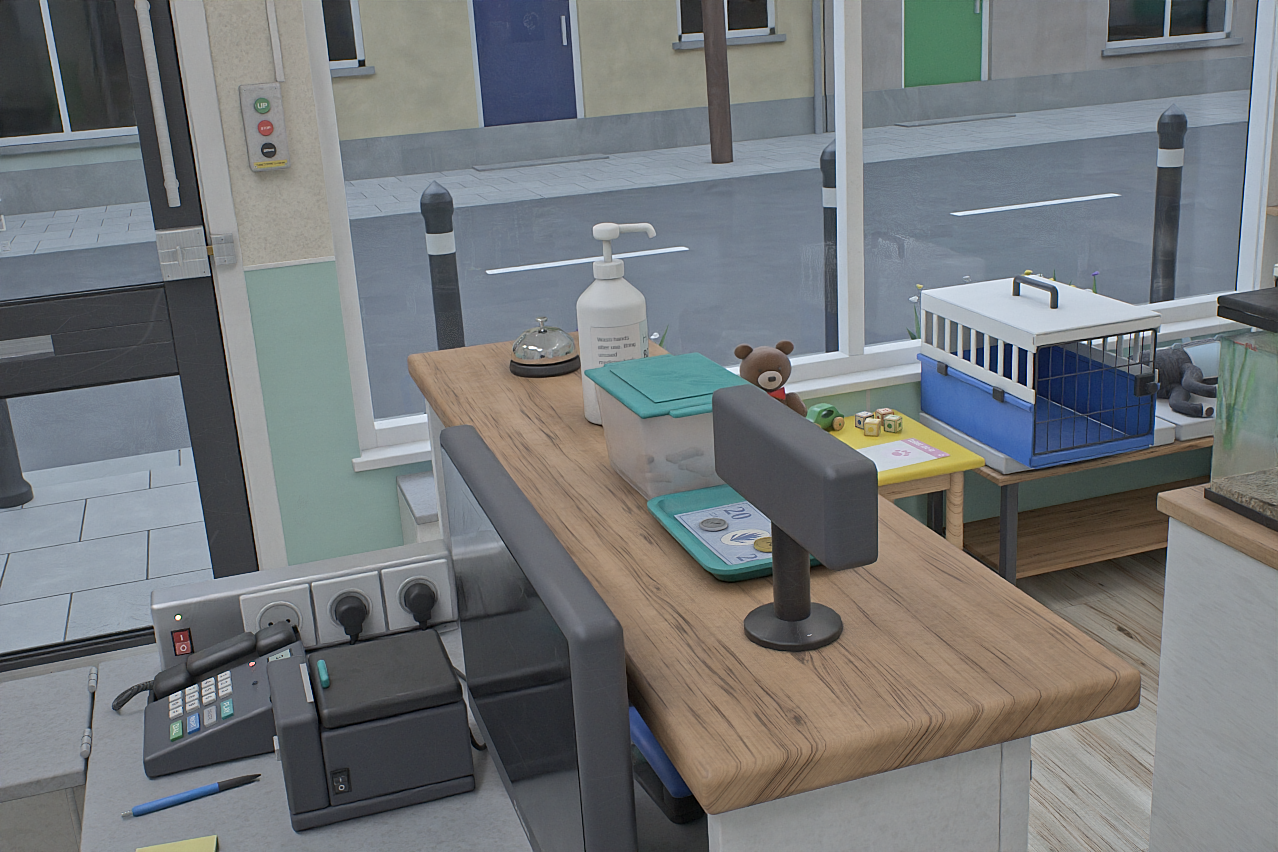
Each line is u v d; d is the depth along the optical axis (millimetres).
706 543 1108
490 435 1423
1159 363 3364
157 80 2635
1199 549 2056
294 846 1330
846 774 825
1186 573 2093
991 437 3115
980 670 892
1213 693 2076
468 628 1232
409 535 2969
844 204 3303
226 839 1348
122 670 1708
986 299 3195
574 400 1524
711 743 827
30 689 1675
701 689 891
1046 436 3161
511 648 1034
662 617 994
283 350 2905
